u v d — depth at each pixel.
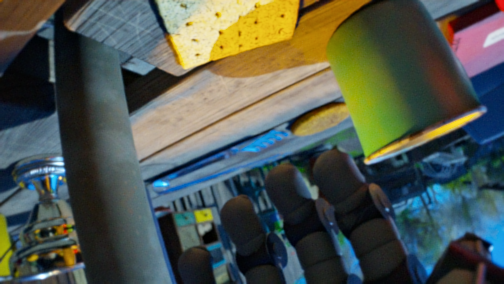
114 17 0.115
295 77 0.235
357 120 0.180
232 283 2.620
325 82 0.264
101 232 0.120
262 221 4.012
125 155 0.138
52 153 0.213
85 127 0.132
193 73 0.187
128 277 0.117
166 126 0.244
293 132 0.363
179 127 0.255
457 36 0.215
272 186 0.106
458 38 0.220
